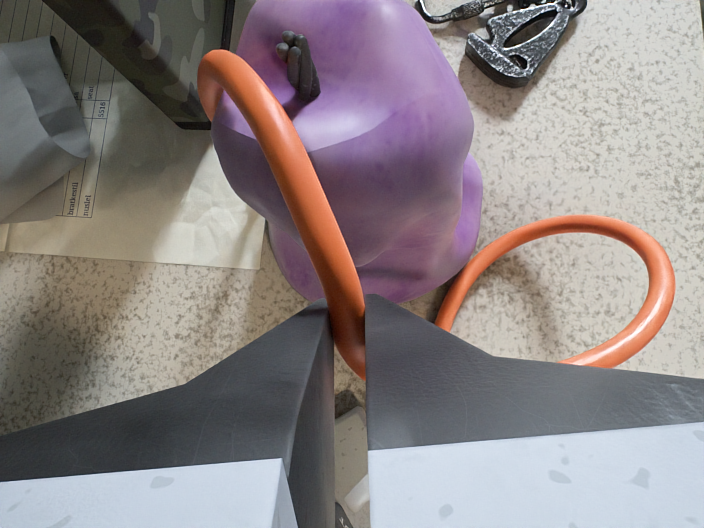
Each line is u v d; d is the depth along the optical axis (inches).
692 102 8.60
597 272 8.34
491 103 8.92
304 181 3.42
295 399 2.29
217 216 9.07
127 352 8.87
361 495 7.69
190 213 9.12
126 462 1.98
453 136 4.73
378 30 4.50
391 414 2.07
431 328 3.11
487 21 8.87
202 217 9.09
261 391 2.41
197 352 8.75
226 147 4.47
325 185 4.39
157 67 7.08
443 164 4.75
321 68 4.71
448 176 4.88
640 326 5.59
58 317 9.08
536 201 8.60
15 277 9.26
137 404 2.41
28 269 9.26
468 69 9.05
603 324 8.21
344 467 7.82
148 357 8.82
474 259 8.31
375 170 4.46
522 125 8.81
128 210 9.24
